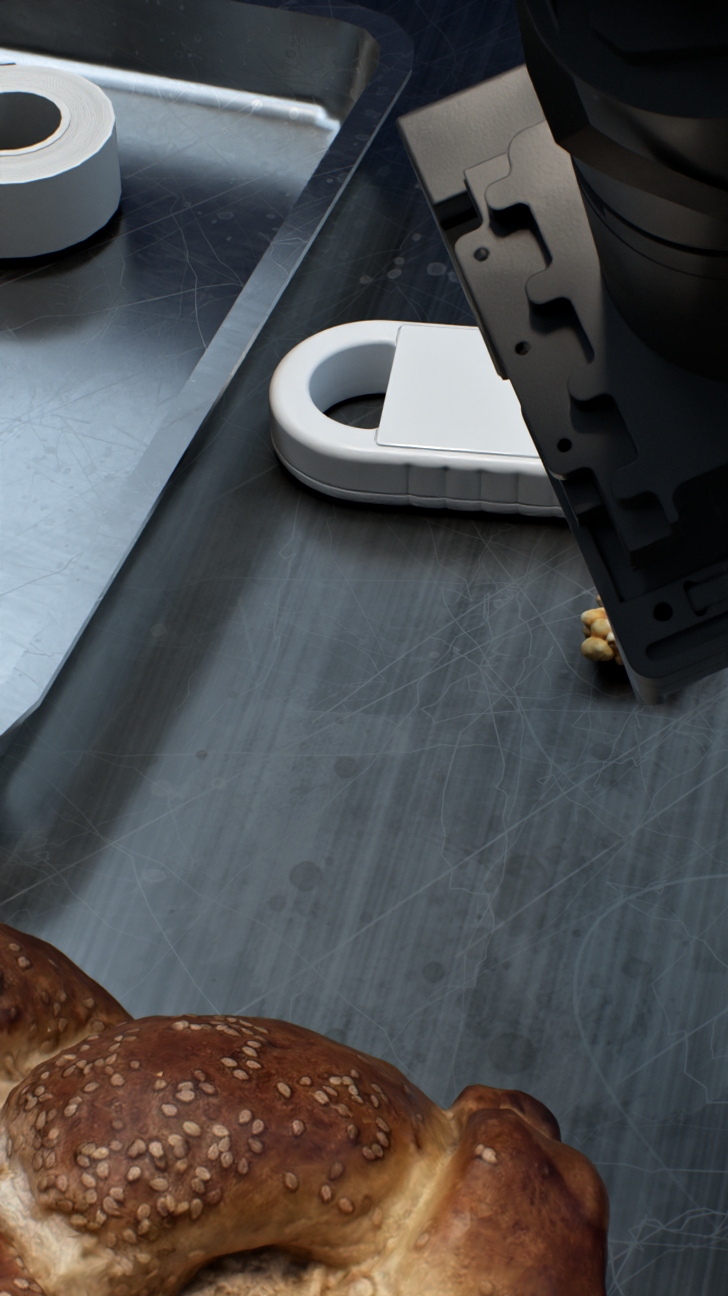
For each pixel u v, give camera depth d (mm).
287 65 876
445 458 751
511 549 754
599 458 559
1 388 798
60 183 819
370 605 740
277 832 689
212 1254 545
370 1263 554
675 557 565
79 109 837
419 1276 546
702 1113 634
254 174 862
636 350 557
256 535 758
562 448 566
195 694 720
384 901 675
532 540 756
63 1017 590
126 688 721
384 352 785
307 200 804
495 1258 547
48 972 593
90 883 679
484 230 575
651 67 459
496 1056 644
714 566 561
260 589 745
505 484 752
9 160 821
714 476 552
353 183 860
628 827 689
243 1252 552
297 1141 547
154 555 754
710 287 514
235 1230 542
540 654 728
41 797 697
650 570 565
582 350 565
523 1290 547
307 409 763
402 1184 559
